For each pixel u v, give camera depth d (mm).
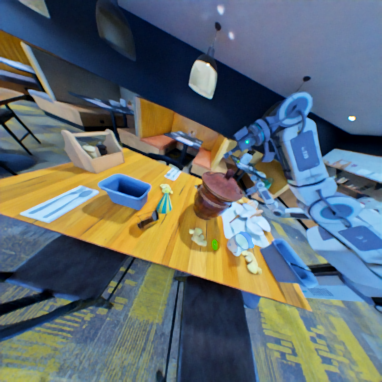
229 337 468
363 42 1030
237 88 2594
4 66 2182
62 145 1650
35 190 415
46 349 498
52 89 1845
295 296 475
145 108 1868
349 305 1326
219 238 568
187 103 2988
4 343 476
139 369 542
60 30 2515
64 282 419
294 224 2546
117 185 499
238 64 2172
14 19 2540
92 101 1868
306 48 1310
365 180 2225
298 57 1463
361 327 1160
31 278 399
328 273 504
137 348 584
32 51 1538
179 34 2123
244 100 2715
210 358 407
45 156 1365
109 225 417
